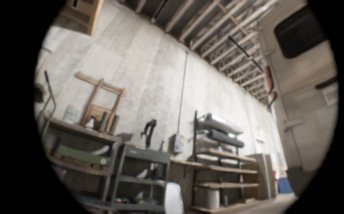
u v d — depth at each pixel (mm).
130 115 2276
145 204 1480
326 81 791
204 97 3804
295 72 1056
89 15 2127
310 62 970
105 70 2292
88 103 1918
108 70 2328
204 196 2522
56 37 1891
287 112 1002
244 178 3341
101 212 1135
